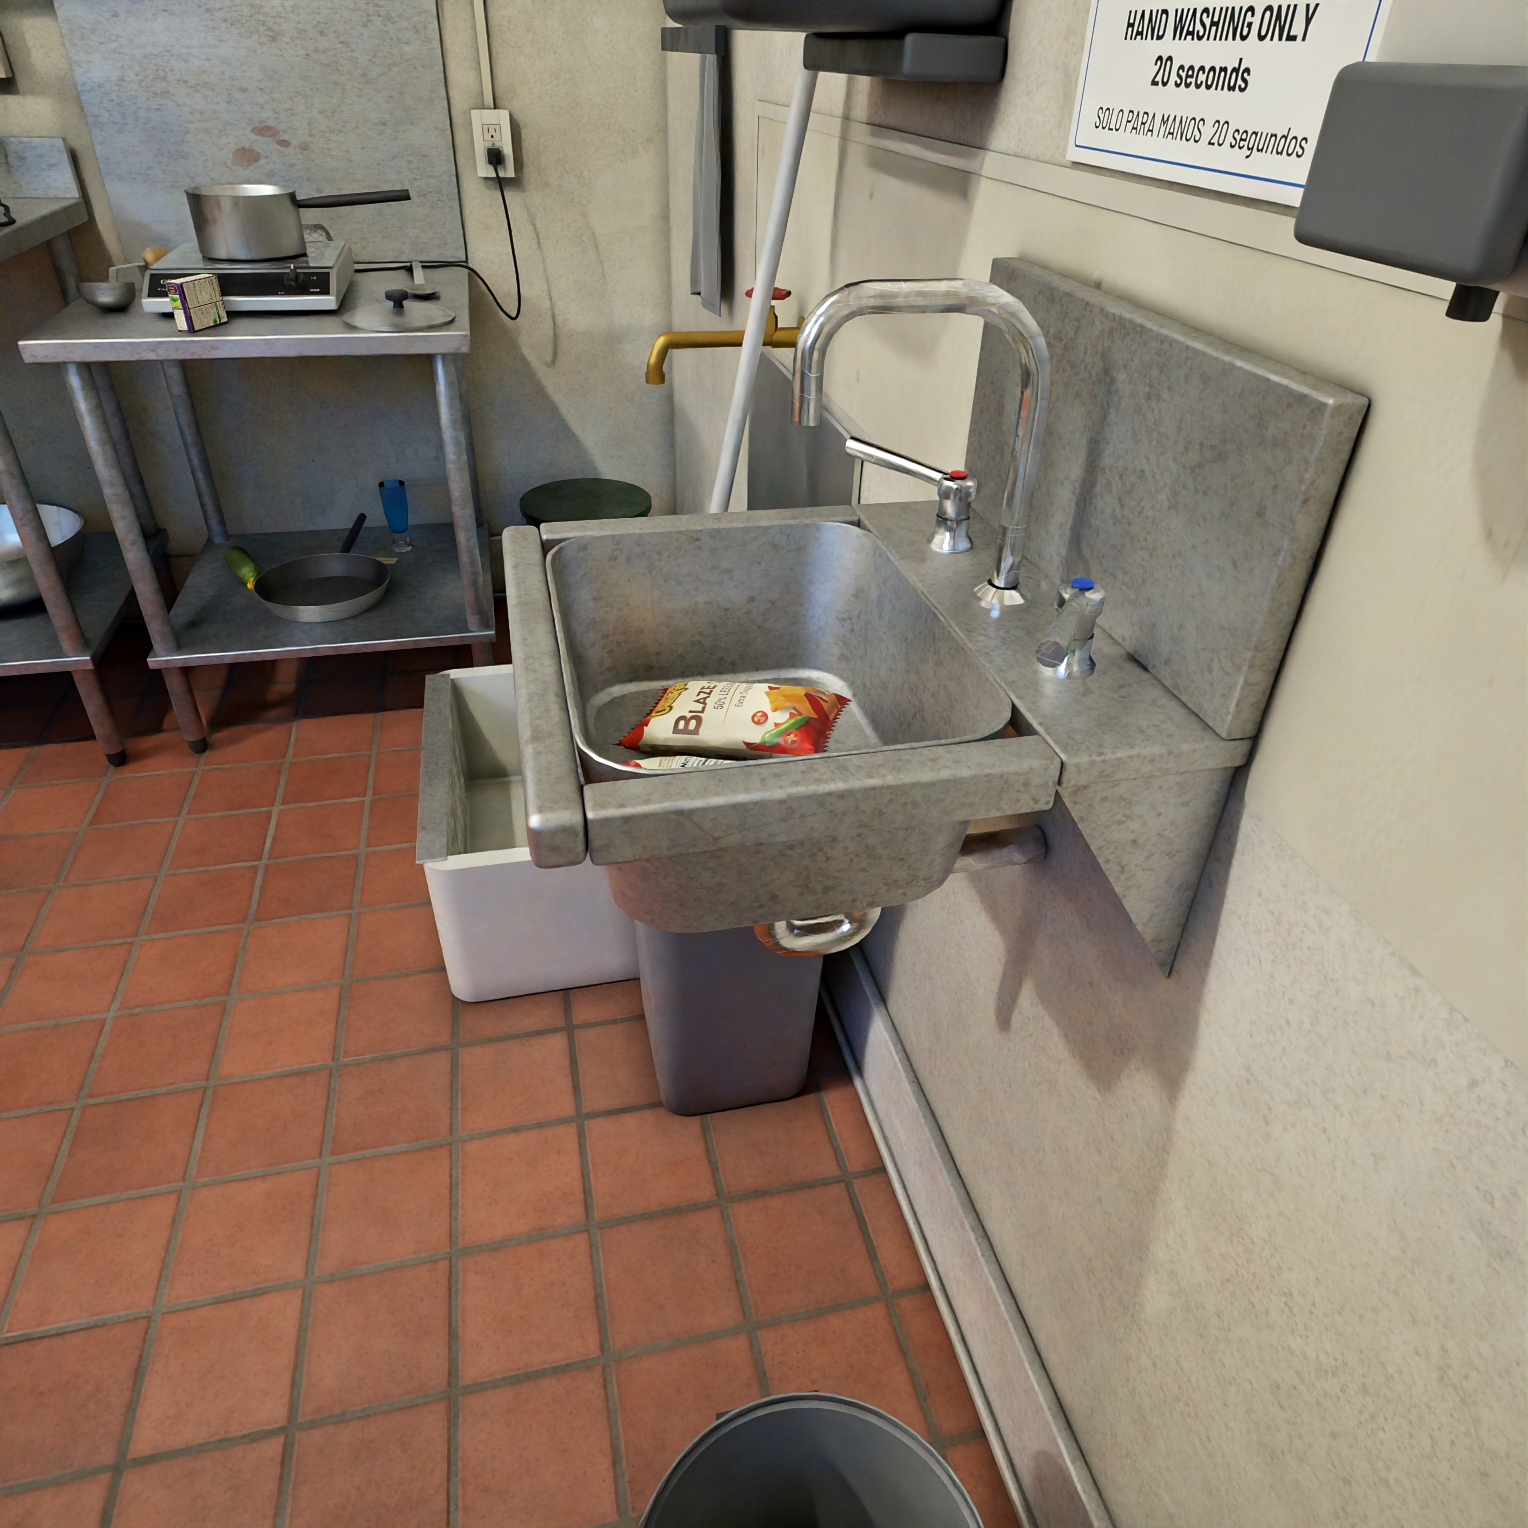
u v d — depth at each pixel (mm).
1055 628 578
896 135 1025
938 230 958
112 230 2110
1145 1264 800
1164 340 617
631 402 2528
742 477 1881
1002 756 585
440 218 2220
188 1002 1556
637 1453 1076
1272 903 614
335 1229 1268
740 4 754
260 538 2418
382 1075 1457
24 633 1962
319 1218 1279
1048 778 588
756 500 1749
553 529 836
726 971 1265
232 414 2343
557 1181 1330
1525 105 297
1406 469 487
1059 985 889
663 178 2284
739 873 626
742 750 758
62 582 1841
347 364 2341
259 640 2015
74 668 1901
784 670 922
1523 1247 473
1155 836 645
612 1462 1069
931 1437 1096
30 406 2245
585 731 779
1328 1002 578
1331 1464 616
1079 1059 869
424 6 2022
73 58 1946
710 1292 1217
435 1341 1162
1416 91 329
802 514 879
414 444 2466
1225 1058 674
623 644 877
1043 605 747
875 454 835
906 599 782
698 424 2247
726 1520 922
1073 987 865
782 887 642
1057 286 727
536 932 1518
